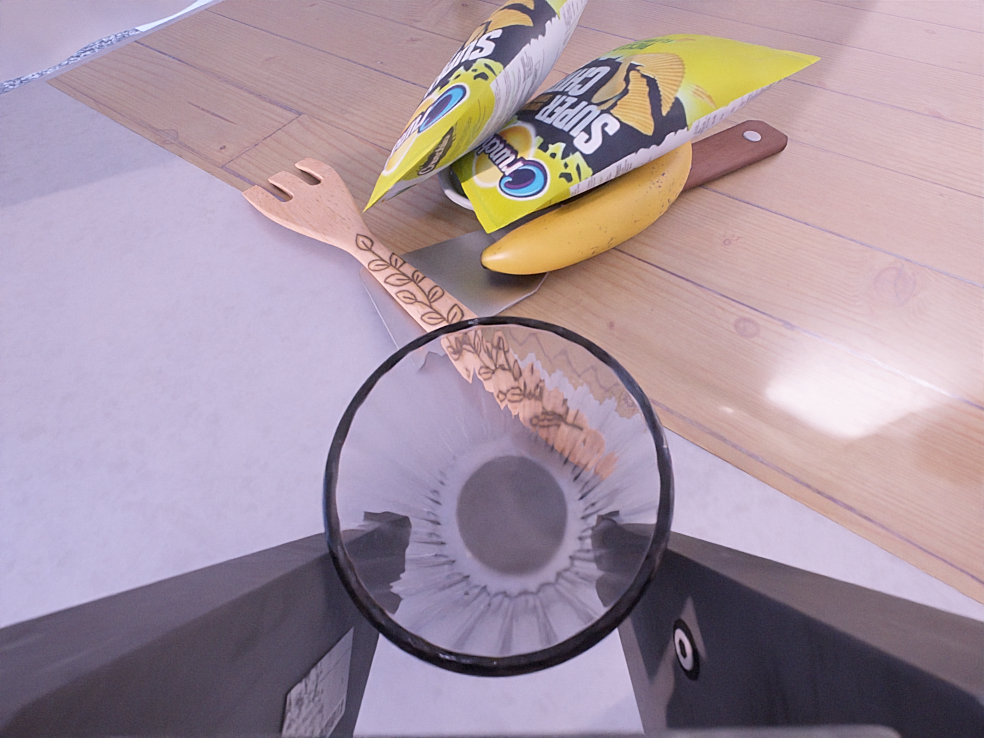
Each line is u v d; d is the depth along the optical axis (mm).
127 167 278
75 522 162
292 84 324
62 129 304
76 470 173
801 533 152
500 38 161
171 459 174
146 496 166
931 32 334
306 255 231
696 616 58
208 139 290
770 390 180
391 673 135
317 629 60
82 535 159
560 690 131
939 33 332
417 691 132
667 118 161
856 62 314
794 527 153
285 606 51
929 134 267
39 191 268
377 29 368
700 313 202
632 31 351
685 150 200
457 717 129
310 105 308
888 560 146
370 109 303
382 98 310
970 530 150
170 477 170
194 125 299
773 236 226
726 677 51
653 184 186
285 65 340
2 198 265
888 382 180
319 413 182
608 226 183
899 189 242
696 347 192
